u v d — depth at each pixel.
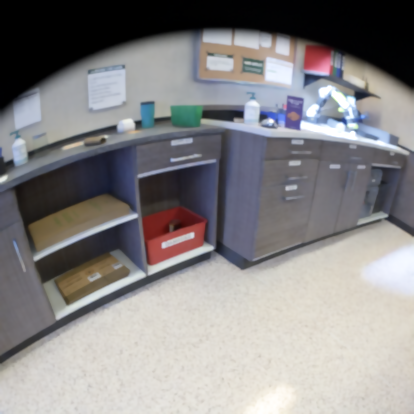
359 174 1.751
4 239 0.927
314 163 1.431
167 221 1.822
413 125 1.702
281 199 1.502
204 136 1.182
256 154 1.240
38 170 0.817
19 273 1.082
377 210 2.466
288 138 1.197
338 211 1.918
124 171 1.207
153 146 1.080
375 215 2.449
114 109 1.100
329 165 1.512
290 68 1.330
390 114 1.810
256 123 1.187
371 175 1.930
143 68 0.963
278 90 1.509
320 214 1.814
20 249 1.014
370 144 1.525
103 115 1.093
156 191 1.664
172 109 1.182
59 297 1.494
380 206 2.447
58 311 1.424
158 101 1.202
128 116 1.184
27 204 1.178
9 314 1.165
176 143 1.131
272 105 1.607
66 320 1.510
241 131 1.206
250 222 1.564
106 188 1.438
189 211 1.752
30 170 0.800
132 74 0.966
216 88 1.303
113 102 1.055
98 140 0.923
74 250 1.583
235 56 1.105
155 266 1.660
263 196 1.409
